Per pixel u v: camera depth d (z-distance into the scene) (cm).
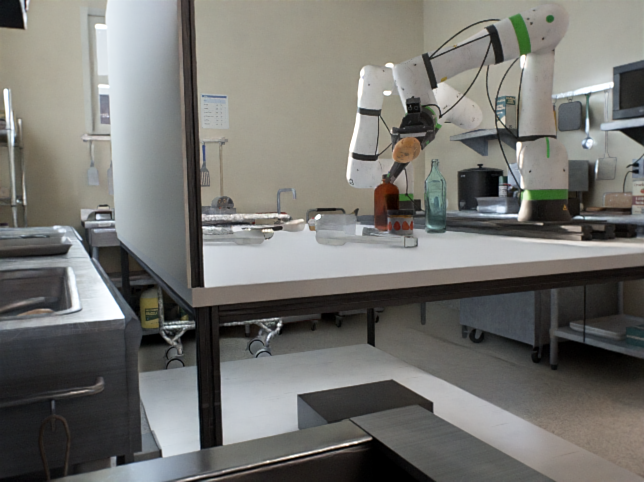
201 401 88.7
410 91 181.7
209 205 464.2
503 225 180.6
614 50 358.6
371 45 517.5
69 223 421.6
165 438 192.9
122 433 61.8
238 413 214.2
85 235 420.7
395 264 110.5
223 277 97.3
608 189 367.7
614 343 296.1
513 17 172.8
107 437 61.1
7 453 57.2
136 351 61.9
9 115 298.6
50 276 108.7
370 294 98.8
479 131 432.1
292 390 238.7
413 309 519.3
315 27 494.0
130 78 156.5
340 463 28.8
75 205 422.6
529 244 147.4
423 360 357.7
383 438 29.1
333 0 499.6
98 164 427.6
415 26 535.7
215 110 461.5
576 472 162.9
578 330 322.6
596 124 373.4
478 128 477.4
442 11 512.8
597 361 346.8
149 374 265.0
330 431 30.1
